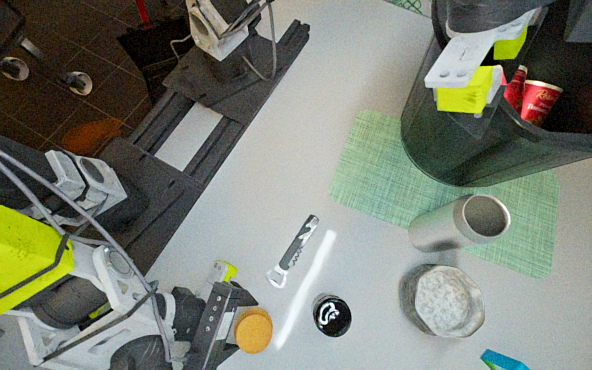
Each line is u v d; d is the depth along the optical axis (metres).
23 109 1.598
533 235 0.491
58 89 1.642
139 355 0.257
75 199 0.311
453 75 0.182
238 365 0.429
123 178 0.439
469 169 0.413
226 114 0.520
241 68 0.521
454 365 0.429
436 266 0.403
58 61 1.709
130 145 0.500
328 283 0.468
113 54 1.726
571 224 0.499
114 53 1.728
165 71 1.671
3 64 1.520
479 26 0.193
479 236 0.329
